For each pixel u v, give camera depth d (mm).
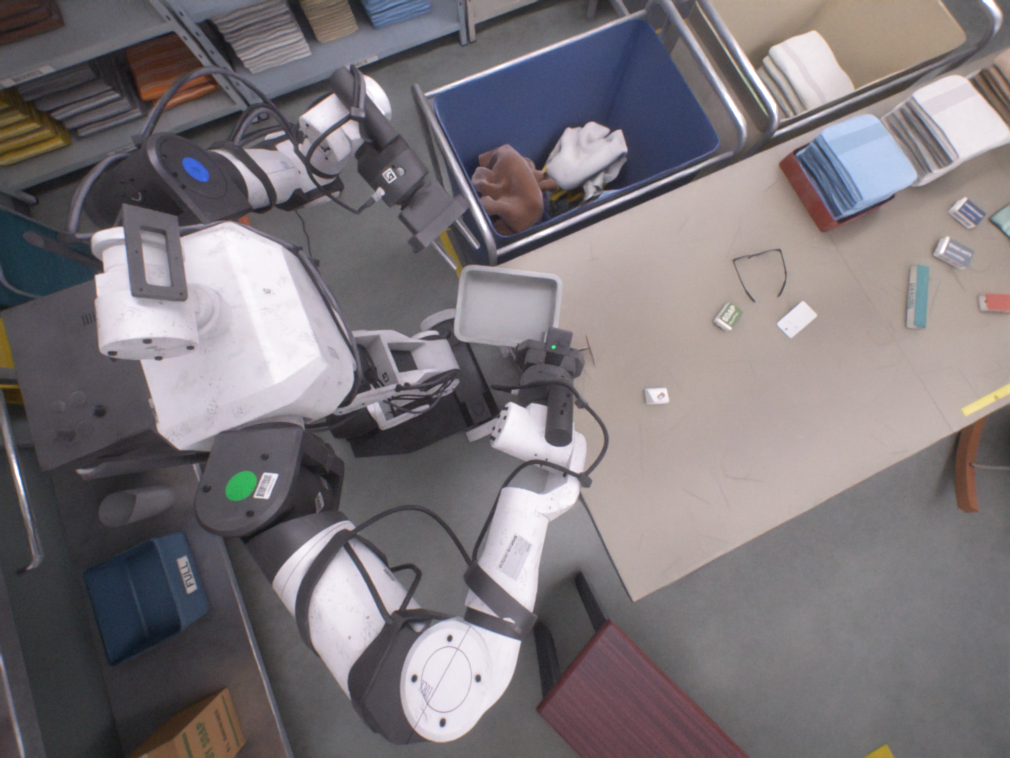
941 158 915
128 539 1390
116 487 1419
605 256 942
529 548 394
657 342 909
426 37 1904
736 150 1027
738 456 868
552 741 1507
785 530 1656
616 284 931
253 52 1751
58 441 381
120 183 449
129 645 1276
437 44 2027
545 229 993
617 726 1121
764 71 1413
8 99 1531
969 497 1554
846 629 1596
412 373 932
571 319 914
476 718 294
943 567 1644
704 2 1043
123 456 445
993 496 1697
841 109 1078
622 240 950
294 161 677
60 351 408
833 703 1549
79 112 1656
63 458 389
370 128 489
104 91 1642
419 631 346
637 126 1338
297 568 356
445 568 1603
